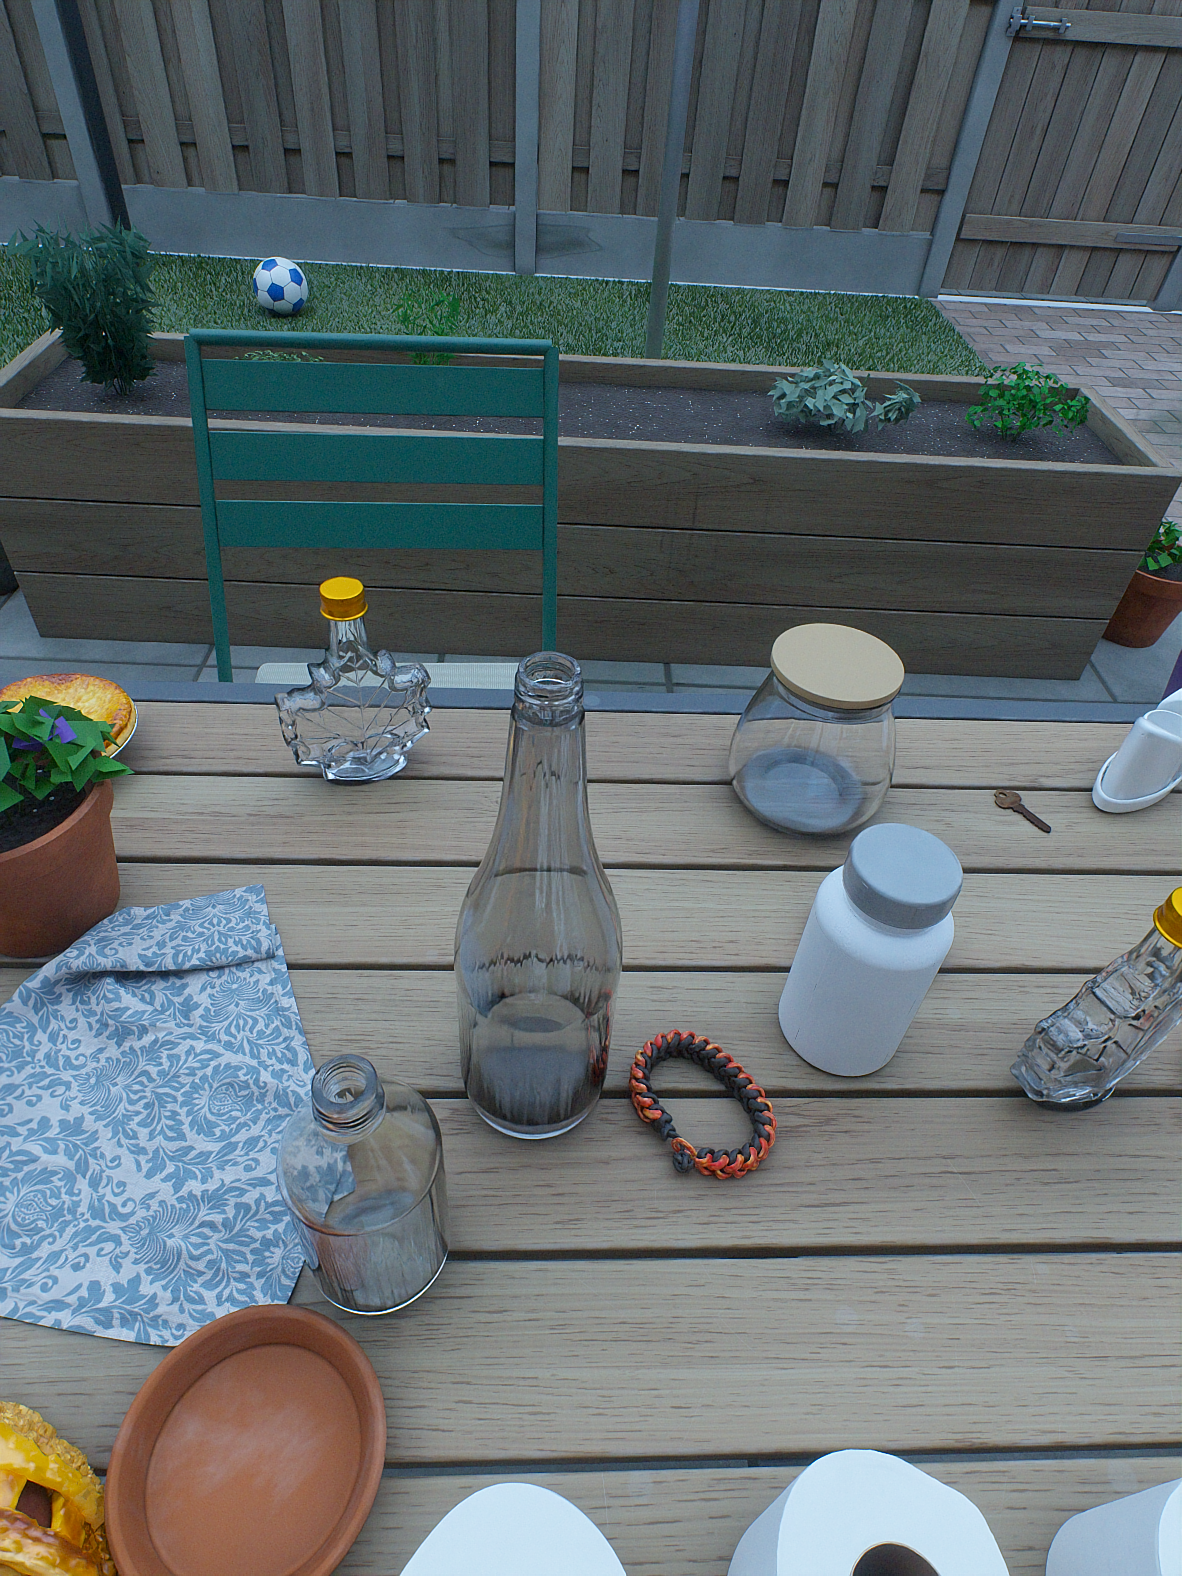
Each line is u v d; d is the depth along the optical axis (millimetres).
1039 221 4105
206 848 703
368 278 4077
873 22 3654
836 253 4211
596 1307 490
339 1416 442
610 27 3660
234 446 1113
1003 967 666
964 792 794
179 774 766
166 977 619
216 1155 528
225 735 796
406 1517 423
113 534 1915
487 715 834
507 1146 549
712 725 841
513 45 3723
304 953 641
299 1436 436
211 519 1131
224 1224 502
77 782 571
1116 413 2062
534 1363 470
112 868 639
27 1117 542
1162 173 4004
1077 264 4242
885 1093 594
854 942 518
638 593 2017
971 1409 466
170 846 703
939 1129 572
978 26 3691
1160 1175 558
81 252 1770
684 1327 486
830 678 677
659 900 692
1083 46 3710
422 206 4079
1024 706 886
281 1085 554
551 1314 487
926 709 875
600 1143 554
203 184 4038
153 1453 428
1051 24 3596
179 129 3888
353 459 1129
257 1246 499
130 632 2078
